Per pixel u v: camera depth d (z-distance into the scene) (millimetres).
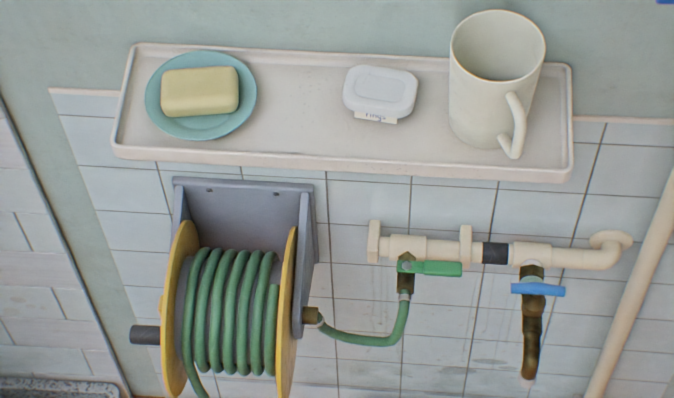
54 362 1864
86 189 1438
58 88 1264
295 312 1355
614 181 1325
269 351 1328
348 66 1179
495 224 1424
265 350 1330
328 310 1658
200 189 1393
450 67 1064
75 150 1364
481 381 1819
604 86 1186
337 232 1472
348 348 1759
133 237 1526
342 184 1377
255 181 1384
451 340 1706
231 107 1127
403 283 1396
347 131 1137
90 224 1510
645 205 1362
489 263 1422
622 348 1596
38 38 1198
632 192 1341
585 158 1292
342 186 1381
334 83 1169
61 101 1284
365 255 1516
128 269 1603
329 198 1406
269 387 1910
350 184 1376
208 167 1370
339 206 1419
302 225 1373
